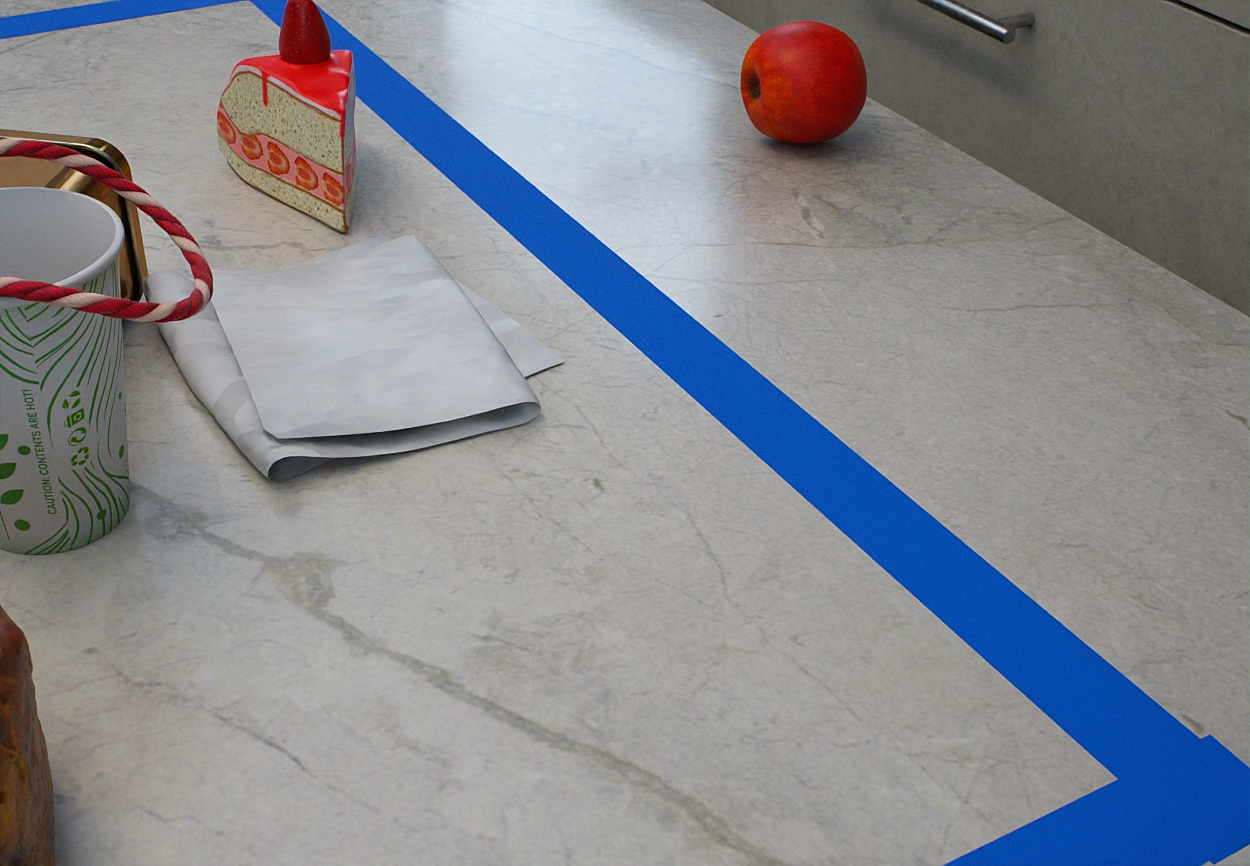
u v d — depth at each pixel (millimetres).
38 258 544
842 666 509
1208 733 489
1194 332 692
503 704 490
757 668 507
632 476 591
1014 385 651
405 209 766
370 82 895
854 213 777
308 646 509
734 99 891
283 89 729
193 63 911
